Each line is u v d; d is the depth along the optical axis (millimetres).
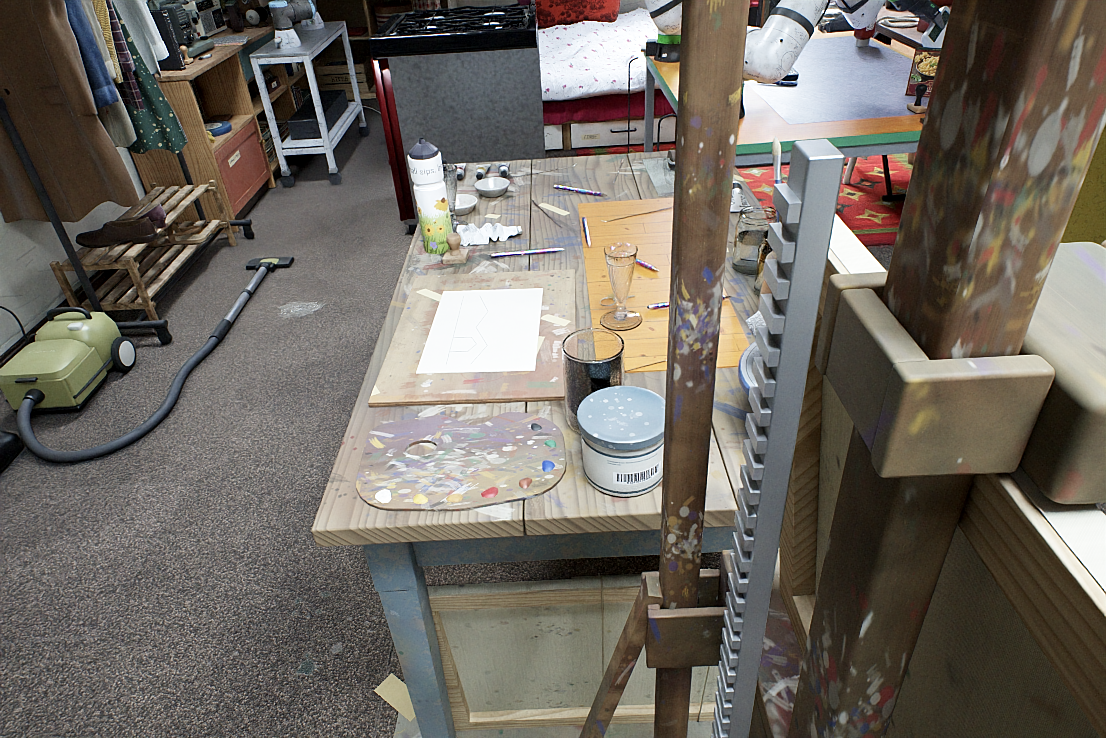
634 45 4707
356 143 4716
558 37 5102
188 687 1548
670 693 772
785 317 232
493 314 1236
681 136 452
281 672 1562
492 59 3028
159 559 1849
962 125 204
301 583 1755
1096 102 183
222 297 3023
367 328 2745
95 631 1683
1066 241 2512
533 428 980
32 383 2300
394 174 3271
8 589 1803
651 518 853
